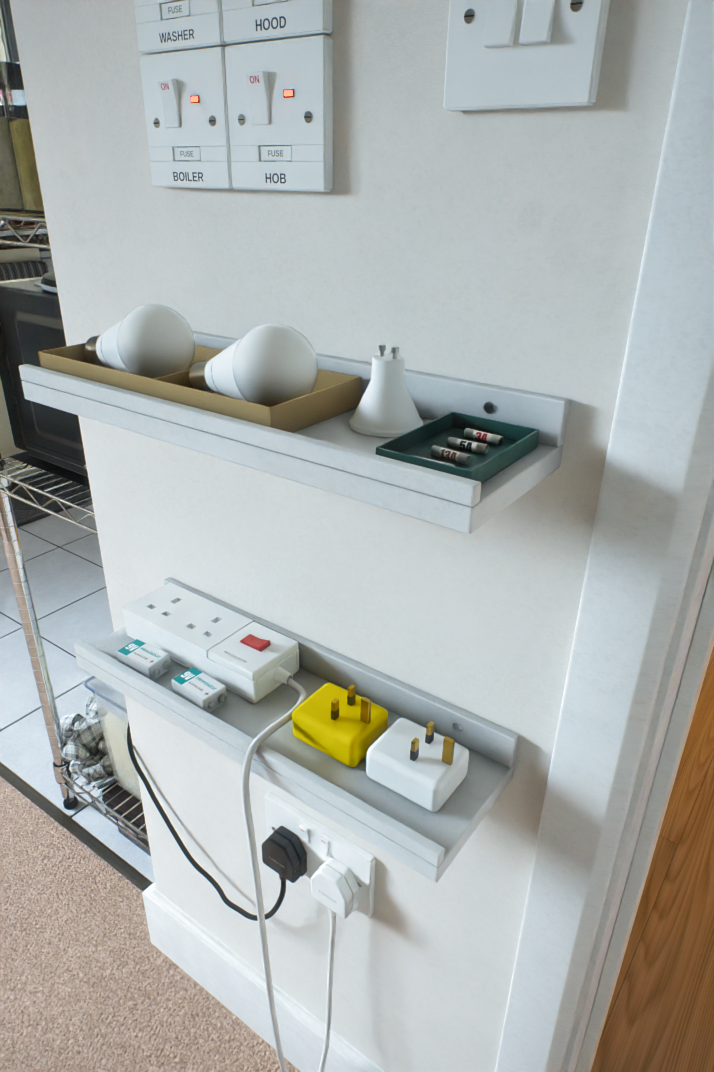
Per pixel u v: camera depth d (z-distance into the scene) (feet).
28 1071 3.304
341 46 1.489
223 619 2.304
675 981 3.706
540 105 1.282
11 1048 3.389
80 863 4.297
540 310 1.441
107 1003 3.577
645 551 1.435
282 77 1.562
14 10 2.014
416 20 1.382
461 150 1.420
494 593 1.758
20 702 5.587
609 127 1.254
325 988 2.992
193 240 1.926
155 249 2.024
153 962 3.765
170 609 2.353
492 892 2.157
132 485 2.508
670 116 1.151
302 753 1.932
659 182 1.193
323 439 1.521
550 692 1.765
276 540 2.164
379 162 1.531
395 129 1.484
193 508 2.349
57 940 3.866
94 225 2.139
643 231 1.281
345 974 2.853
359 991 2.835
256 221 1.780
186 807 3.150
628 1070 3.335
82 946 3.838
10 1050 3.382
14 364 3.370
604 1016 2.312
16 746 5.162
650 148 1.229
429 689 2.007
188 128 1.764
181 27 1.670
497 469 1.350
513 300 1.466
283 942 3.066
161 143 1.832
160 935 3.744
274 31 1.534
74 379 1.781
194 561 2.452
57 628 6.492
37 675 4.171
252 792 2.773
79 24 1.891
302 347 1.577
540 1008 2.135
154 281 2.073
